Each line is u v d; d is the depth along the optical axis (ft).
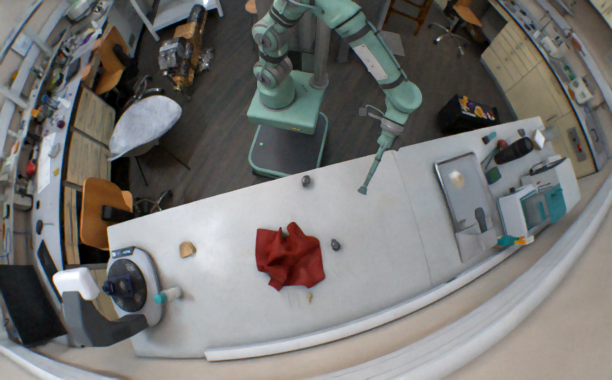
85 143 3.838
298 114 2.994
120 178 5.676
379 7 7.396
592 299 0.600
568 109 3.471
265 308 2.466
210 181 5.625
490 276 2.214
